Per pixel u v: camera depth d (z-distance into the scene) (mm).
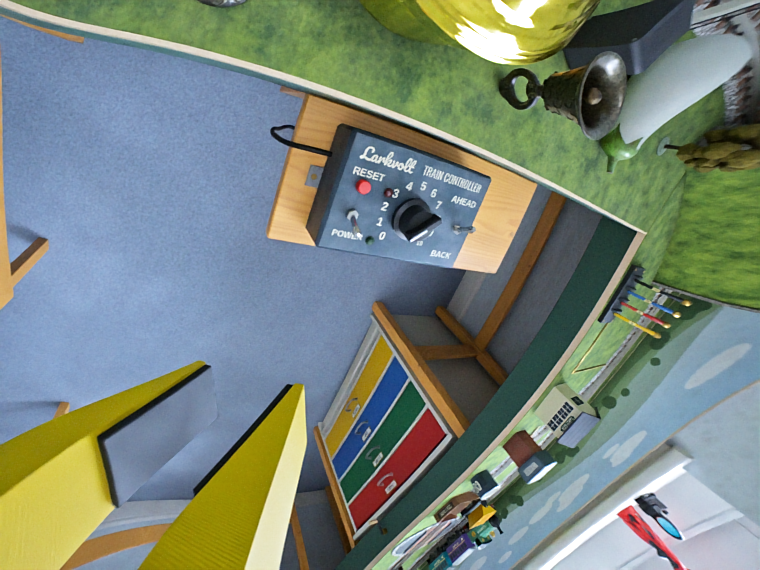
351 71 249
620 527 874
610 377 834
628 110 319
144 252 1107
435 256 387
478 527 975
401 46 251
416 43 253
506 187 445
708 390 671
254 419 1634
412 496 936
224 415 1560
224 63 244
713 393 666
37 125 831
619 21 250
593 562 918
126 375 1294
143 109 927
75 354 1178
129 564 1487
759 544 734
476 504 845
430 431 999
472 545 997
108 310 1150
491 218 459
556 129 334
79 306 1106
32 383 1169
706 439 683
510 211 466
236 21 211
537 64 293
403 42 250
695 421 696
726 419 666
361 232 342
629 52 232
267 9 213
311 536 1879
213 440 1631
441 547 1093
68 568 1215
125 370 1281
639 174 431
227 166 1078
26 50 742
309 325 1455
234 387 1492
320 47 235
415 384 1135
